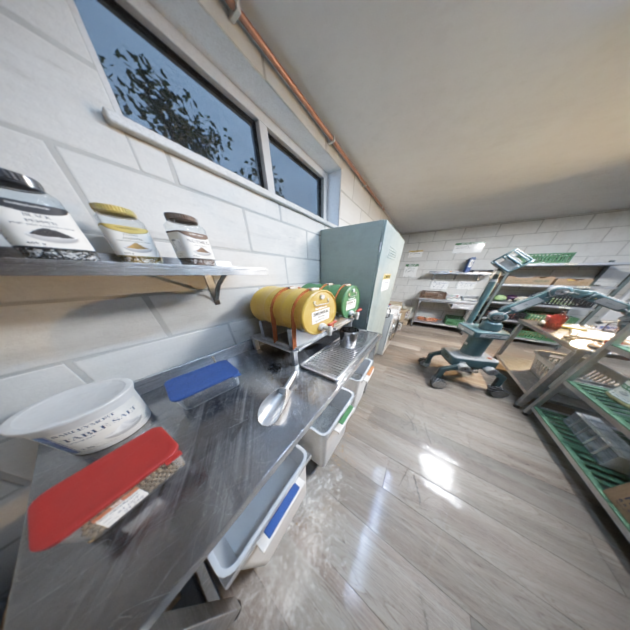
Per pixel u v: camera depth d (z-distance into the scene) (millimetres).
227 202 627
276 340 770
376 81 674
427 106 773
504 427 1173
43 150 333
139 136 414
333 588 566
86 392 401
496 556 634
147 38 478
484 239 2631
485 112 798
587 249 2162
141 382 555
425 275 3295
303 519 724
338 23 519
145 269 340
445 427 1167
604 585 577
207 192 568
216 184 582
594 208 1915
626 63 609
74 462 364
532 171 1246
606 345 908
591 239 2113
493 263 1327
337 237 1071
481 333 1316
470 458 972
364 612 527
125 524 276
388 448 1023
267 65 599
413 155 1092
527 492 822
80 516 236
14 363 376
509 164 1171
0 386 370
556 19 506
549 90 700
